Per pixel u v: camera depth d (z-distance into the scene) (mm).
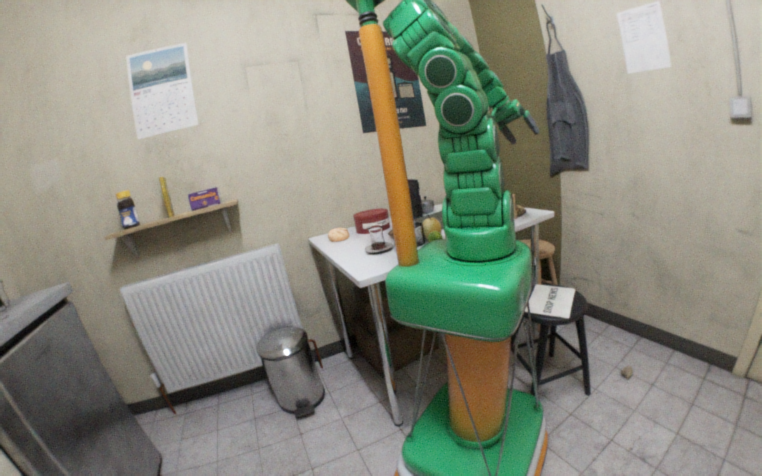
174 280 1207
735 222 717
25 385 450
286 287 1431
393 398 1084
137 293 1142
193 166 1248
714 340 835
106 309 1162
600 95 1154
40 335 570
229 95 1252
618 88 1058
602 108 1168
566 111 1328
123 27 969
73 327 745
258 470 972
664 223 1024
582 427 879
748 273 685
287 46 1309
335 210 1569
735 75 579
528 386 1173
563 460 781
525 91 1559
